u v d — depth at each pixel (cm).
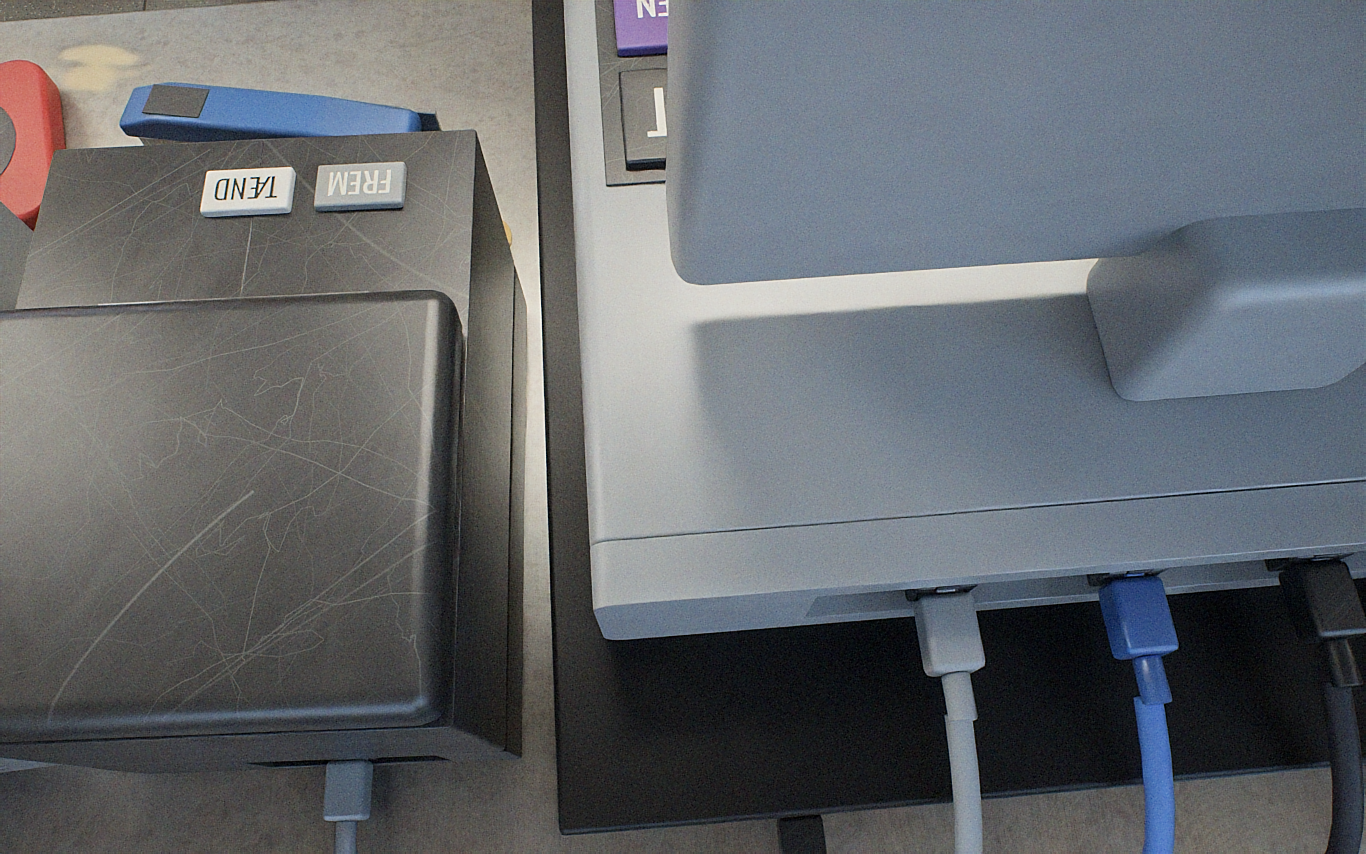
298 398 25.4
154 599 23.5
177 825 34.6
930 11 11.8
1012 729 26.0
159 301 28.5
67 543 24.0
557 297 31.1
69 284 29.3
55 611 23.4
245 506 24.3
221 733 23.6
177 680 22.7
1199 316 20.5
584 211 27.0
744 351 25.3
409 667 22.8
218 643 23.1
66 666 22.9
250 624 23.2
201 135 41.5
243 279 29.4
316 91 47.0
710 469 24.1
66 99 47.0
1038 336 25.4
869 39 12.3
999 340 25.3
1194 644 26.8
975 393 24.8
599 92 28.5
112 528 24.1
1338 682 24.2
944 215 18.9
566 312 30.9
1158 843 24.5
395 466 24.7
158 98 41.3
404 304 26.5
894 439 24.3
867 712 26.2
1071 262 26.2
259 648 23.0
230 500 24.4
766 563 23.2
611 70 28.7
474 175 30.7
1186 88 14.3
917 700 26.3
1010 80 13.6
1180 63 13.5
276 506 24.3
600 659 26.8
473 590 27.7
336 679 22.7
